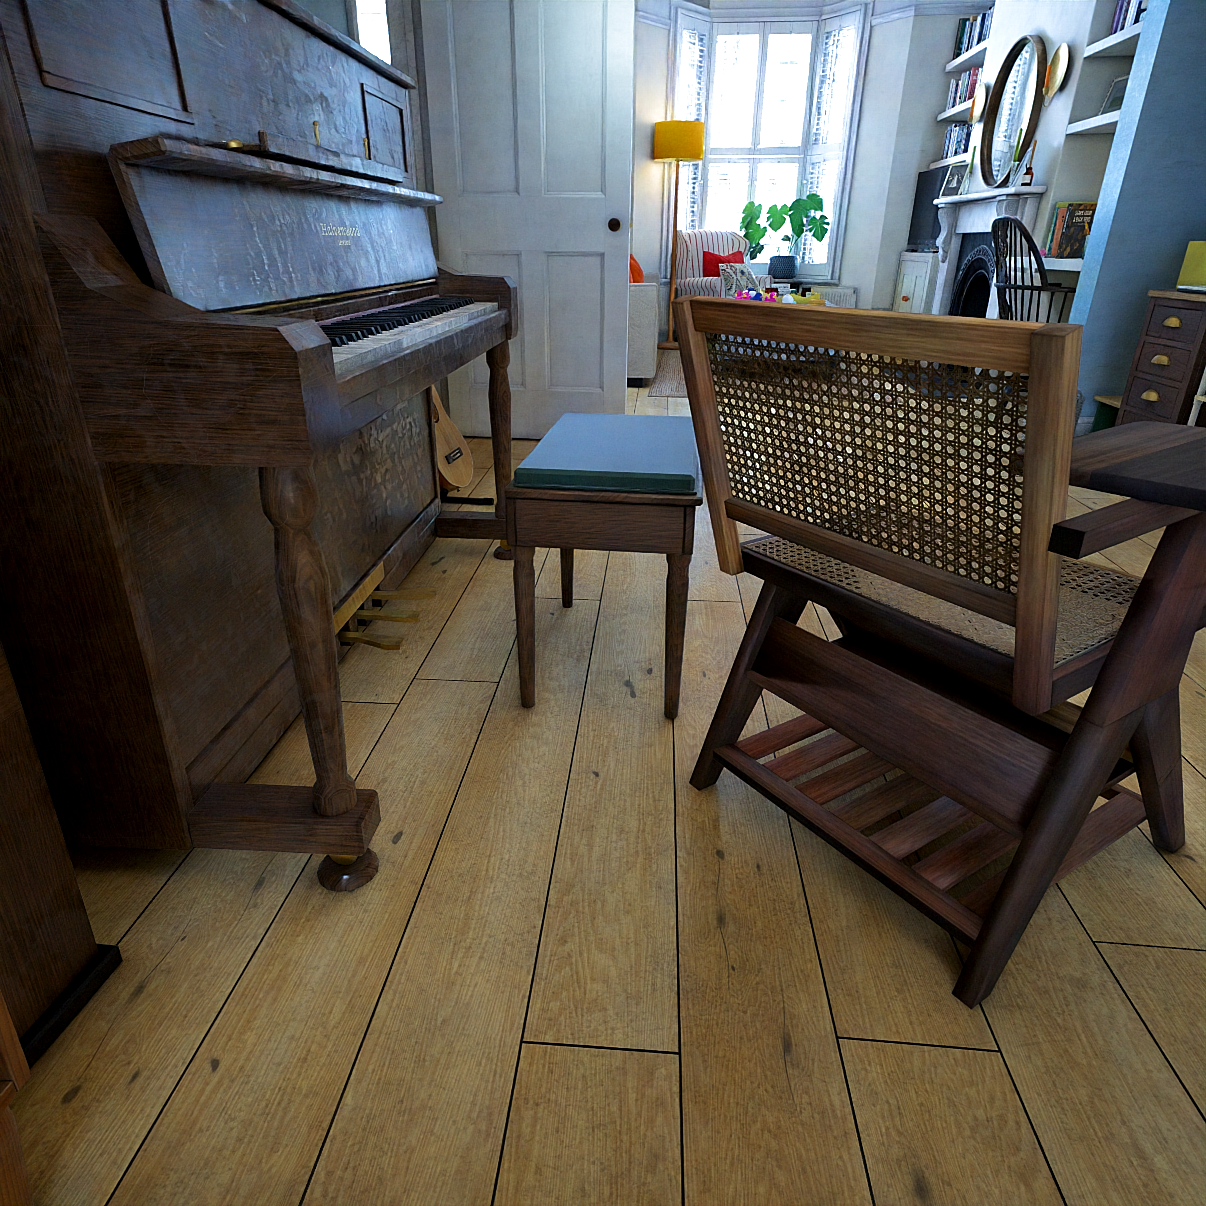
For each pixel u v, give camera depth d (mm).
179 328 897
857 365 919
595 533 1496
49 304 897
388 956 1101
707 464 1202
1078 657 963
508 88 3390
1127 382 3499
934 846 1311
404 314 1644
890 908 1189
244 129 1281
